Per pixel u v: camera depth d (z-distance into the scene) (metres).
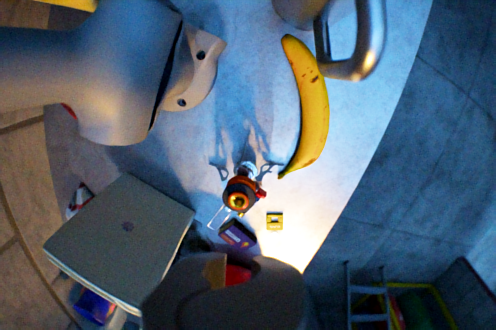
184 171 0.286
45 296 0.284
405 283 1.777
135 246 0.205
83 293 0.348
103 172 0.293
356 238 1.475
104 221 0.202
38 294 0.262
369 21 0.072
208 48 0.194
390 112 0.239
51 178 0.306
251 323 0.059
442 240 1.516
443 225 1.430
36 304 0.250
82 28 0.081
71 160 0.286
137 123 0.141
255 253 0.348
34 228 0.266
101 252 0.172
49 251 0.132
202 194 0.300
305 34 0.208
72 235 0.162
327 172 0.279
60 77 0.074
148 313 0.054
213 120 0.254
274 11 0.198
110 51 0.095
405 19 0.188
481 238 1.532
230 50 0.218
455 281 1.552
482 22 0.745
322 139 0.232
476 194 1.291
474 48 0.835
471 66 0.890
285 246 0.339
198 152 0.273
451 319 1.320
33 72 0.058
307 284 1.729
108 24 0.089
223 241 0.339
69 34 0.074
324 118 0.221
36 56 0.057
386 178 1.252
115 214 0.220
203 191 0.298
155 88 0.142
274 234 0.324
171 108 0.236
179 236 0.255
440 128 1.087
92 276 0.147
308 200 0.298
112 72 0.102
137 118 0.138
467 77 0.925
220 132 0.260
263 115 0.250
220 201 0.304
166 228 0.253
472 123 1.048
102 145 0.272
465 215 1.387
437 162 1.191
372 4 0.068
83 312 0.351
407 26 0.191
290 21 0.191
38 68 0.060
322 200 0.298
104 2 0.085
